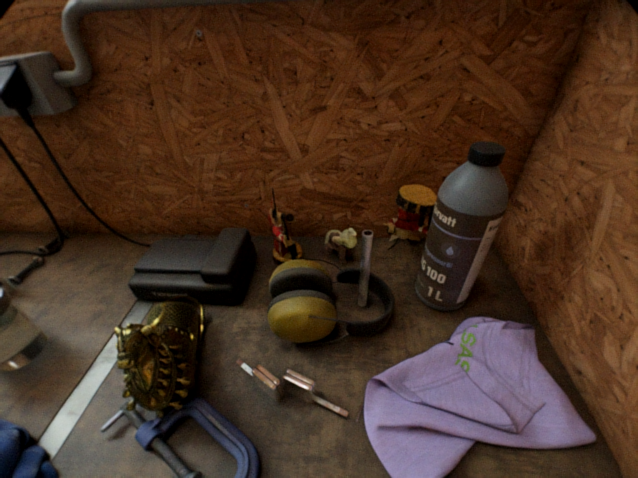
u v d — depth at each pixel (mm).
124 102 471
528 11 359
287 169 528
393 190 539
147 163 540
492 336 396
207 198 582
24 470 296
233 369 403
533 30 371
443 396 346
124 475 314
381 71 415
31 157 550
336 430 340
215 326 458
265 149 506
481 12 364
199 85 446
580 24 363
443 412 338
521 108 432
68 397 382
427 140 474
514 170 495
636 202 294
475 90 421
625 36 302
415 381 372
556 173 412
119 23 401
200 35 403
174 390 326
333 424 345
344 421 347
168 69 434
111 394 382
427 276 439
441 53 395
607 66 329
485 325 409
